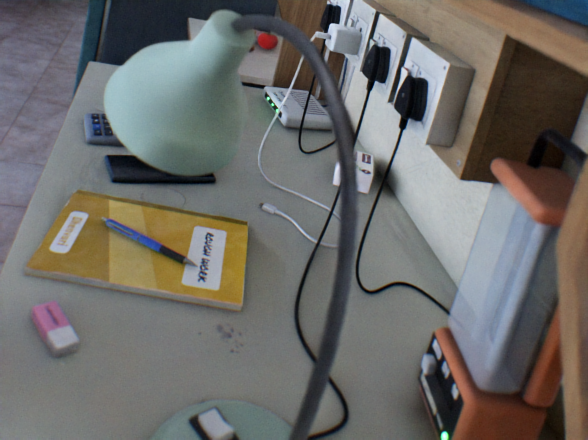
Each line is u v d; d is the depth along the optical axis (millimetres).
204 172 522
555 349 519
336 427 550
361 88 1308
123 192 856
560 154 671
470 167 648
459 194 864
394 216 981
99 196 815
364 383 617
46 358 554
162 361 583
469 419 528
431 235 917
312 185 1017
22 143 2470
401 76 736
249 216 875
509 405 533
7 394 509
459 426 533
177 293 667
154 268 699
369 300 752
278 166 1056
